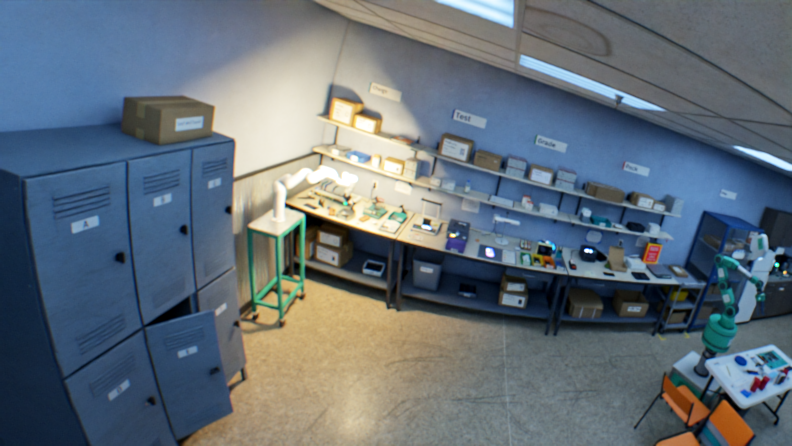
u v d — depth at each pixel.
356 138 2.616
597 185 3.603
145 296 0.437
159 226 0.517
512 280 3.127
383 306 2.378
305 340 1.509
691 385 2.606
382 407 1.437
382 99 2.696
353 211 2.273
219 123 1.061
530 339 2.957
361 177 2.683
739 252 4.169
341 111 2.319
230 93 1.115
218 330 0.794
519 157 3.286
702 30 0.631
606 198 3.609
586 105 3.649
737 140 2.504
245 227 1.369
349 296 2.223
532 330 3.122
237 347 0.916
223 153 0.853
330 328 1.765
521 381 2.323
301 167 2.097
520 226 3.522
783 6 0.412
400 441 1.282
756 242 2.899
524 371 2.462
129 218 0.399
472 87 3.095
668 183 4.270
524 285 3.177
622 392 2.587
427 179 2.927
